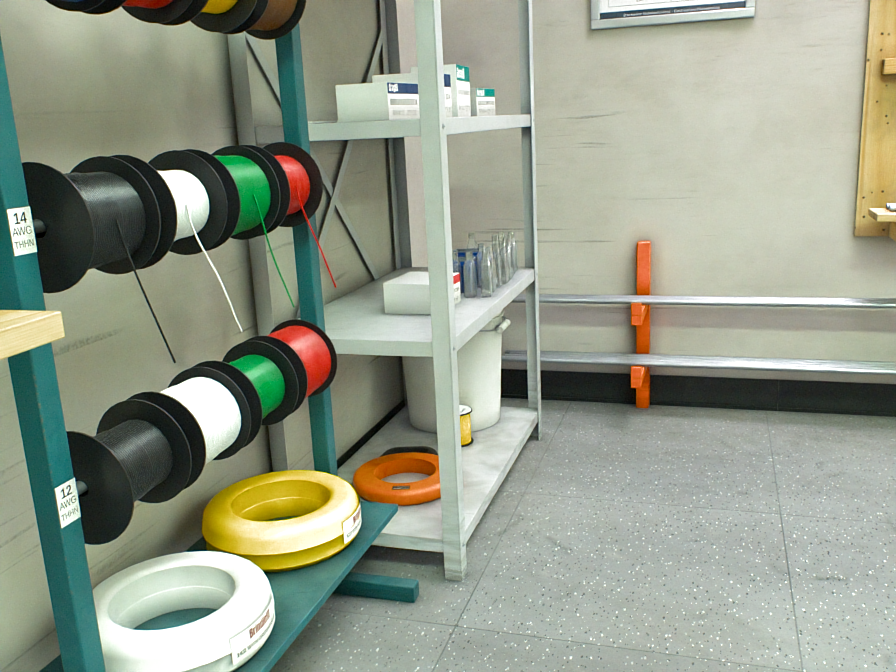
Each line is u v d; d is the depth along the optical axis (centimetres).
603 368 285.6
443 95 159.7
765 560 183.1
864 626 158.5
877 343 258.9
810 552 185.5
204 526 149.6
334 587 141.0
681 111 258.9
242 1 130.7
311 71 202.7
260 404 133.1
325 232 209.6
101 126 134.7
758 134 254.2
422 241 282.0
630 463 237.0
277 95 185.7
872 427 254.4
